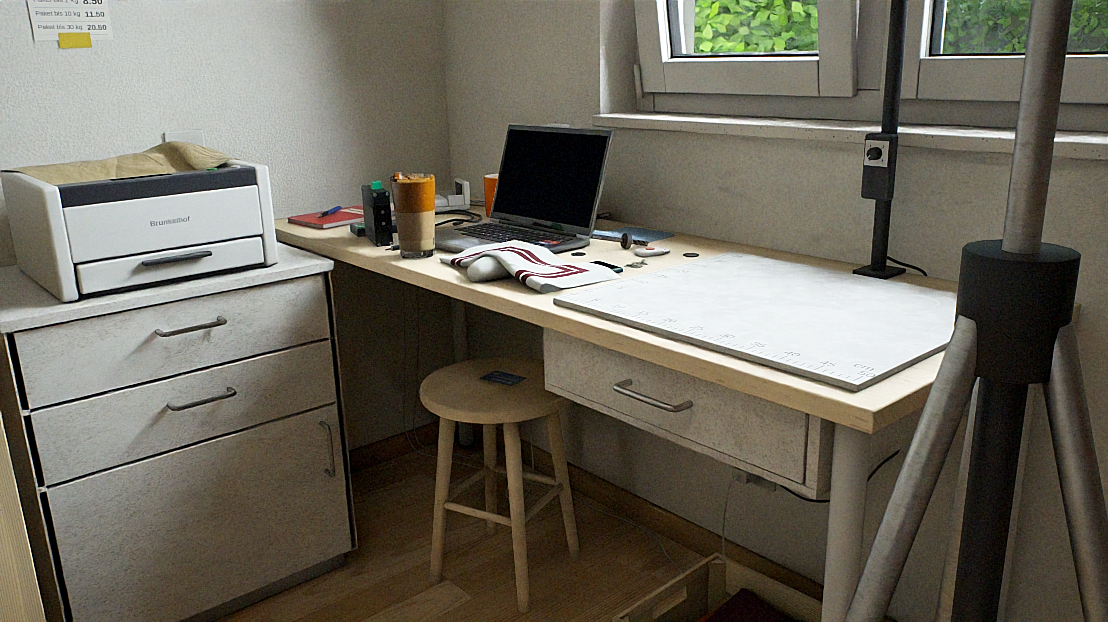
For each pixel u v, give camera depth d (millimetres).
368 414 2461
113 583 1621
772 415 1071
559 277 1470
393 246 1755
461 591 1900
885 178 1404
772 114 1774
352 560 2027
